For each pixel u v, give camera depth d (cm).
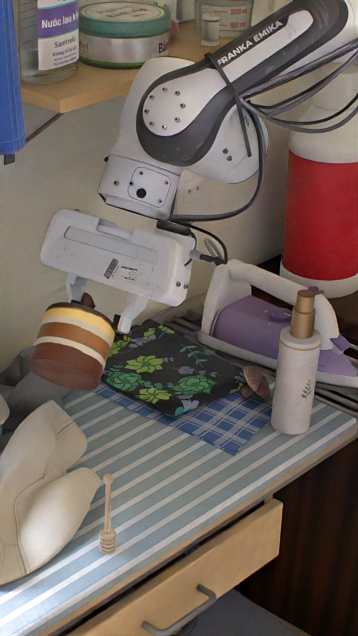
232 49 129.8
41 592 140.4
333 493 219.6
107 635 146.5
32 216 178.6
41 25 152.0
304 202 204.9
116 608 147.4
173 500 157.3
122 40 161.4
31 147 173.9
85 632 143.4
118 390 181.1
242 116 131.0
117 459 165.4
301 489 224.8
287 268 212.8
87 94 153.8
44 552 145.2
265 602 242.0
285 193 224.8
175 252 139.7
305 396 169.3
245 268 193.4
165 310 205.7
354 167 201.3
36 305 185.3
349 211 204.7
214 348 216.9
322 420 175.6
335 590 227.4
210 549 158.2
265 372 191.9
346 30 127.8
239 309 195.2
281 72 129.0
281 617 240.2
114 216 191.9
